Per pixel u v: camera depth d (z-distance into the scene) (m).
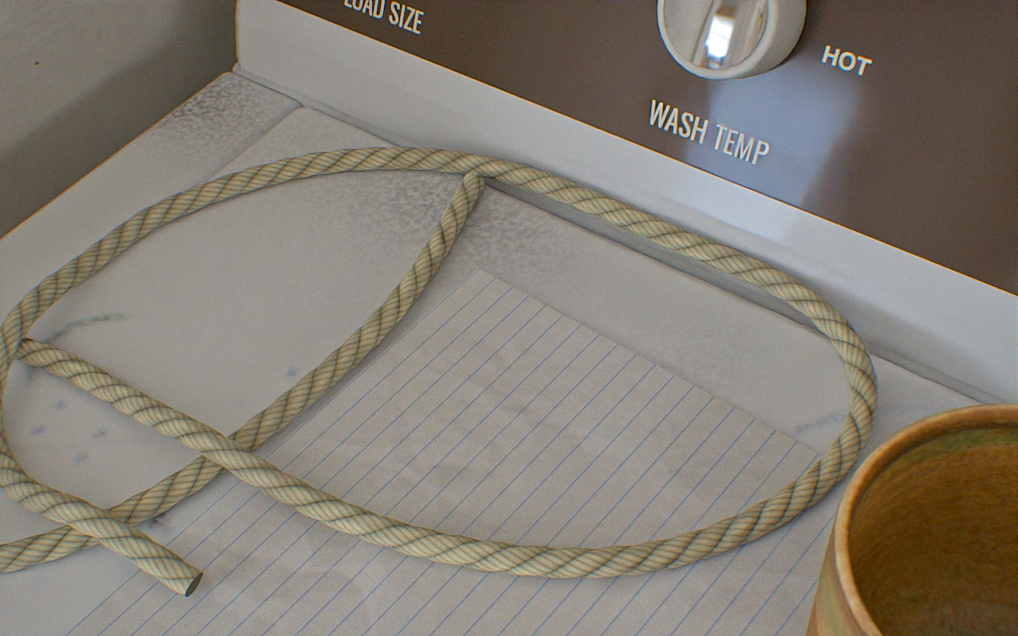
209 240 0.492
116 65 0.614
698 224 0.467
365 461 0.417
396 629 0.376
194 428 0.409
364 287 0.470
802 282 0.452
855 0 0.415
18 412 0.441
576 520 0.397
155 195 0.520
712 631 0.370
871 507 0.320
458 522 0.399
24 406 0.443
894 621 0.351
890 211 0.426
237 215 0.500
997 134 0.401
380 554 0.394
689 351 0.440
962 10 0.398
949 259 0.419
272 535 0.401
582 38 0.472
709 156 0.456
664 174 0.469
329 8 0.531
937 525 0.344
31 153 0.594
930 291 0.426
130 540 0.386
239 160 0.522
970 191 0.410
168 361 0.452
